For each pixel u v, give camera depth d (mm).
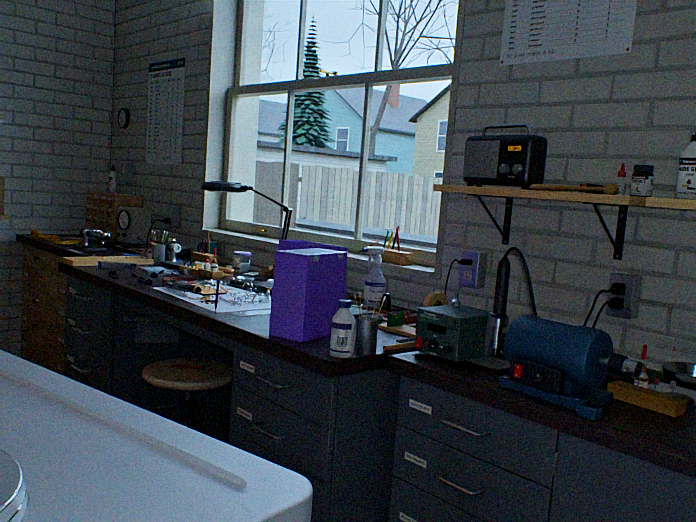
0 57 3787
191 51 3506
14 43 3827
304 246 2029
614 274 1800
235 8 3416
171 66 3662
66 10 3987
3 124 3844
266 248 3049
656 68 1757
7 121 3852
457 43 2228
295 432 1752
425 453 1662
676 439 1238
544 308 2013
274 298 1811
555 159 1974
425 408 1657
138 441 750
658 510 1244
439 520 1633
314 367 1640
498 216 2124
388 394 1777
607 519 1318
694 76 1688
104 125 4224
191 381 2430
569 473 1375
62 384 901
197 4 3450
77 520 574
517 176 1904
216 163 3459
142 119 3936
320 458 1679
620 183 1774
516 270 2079
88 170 4196
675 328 1731
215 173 3463
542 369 1405
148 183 3898
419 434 1676
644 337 1791
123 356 2654
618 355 1356
